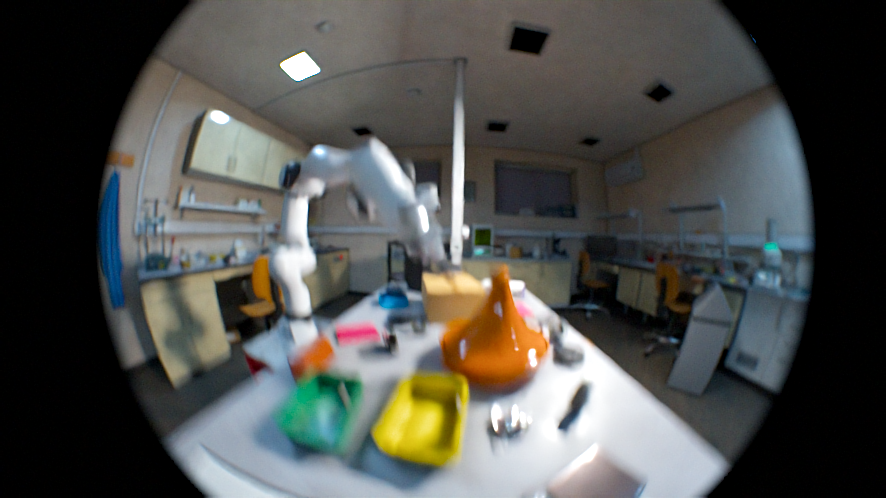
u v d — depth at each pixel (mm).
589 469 117
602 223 3307
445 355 436
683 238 1493
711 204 868
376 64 1310
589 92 1472
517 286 1092
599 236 3009
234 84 788
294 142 2329
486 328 451
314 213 3136
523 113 2163
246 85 909
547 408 295
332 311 2504
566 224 3320
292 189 538
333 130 2447
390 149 3323
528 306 941
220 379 569
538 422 262
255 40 489
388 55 1218
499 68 1414
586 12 567
